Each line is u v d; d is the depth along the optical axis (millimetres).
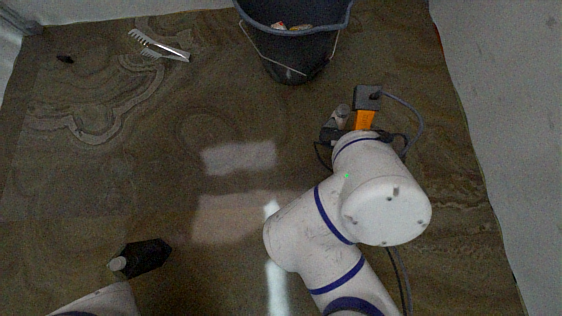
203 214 637
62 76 804
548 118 456
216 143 695
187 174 672
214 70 772
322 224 278
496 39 555
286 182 648
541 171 478
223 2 828
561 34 429
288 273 582
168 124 723
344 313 230
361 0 822
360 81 727
